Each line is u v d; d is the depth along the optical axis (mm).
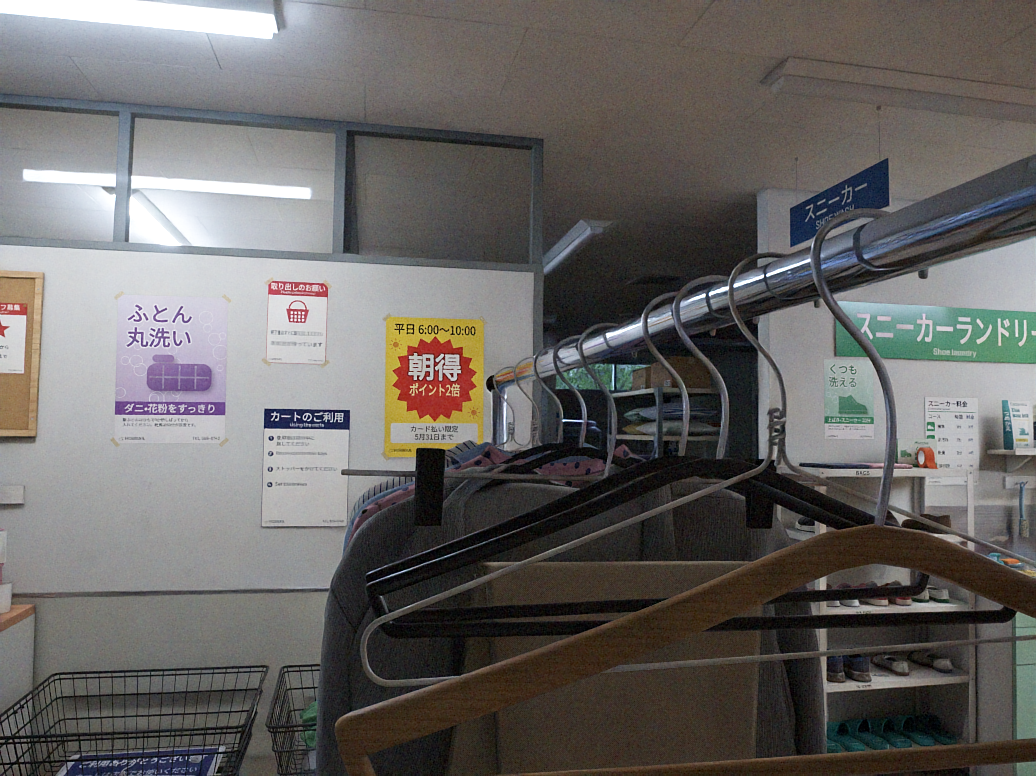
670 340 514
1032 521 3691
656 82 2469
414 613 446
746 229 4237
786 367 3474
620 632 280
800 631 755
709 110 2678
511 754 595
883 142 2939
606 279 5691
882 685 3119
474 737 616
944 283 3662
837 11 2029
